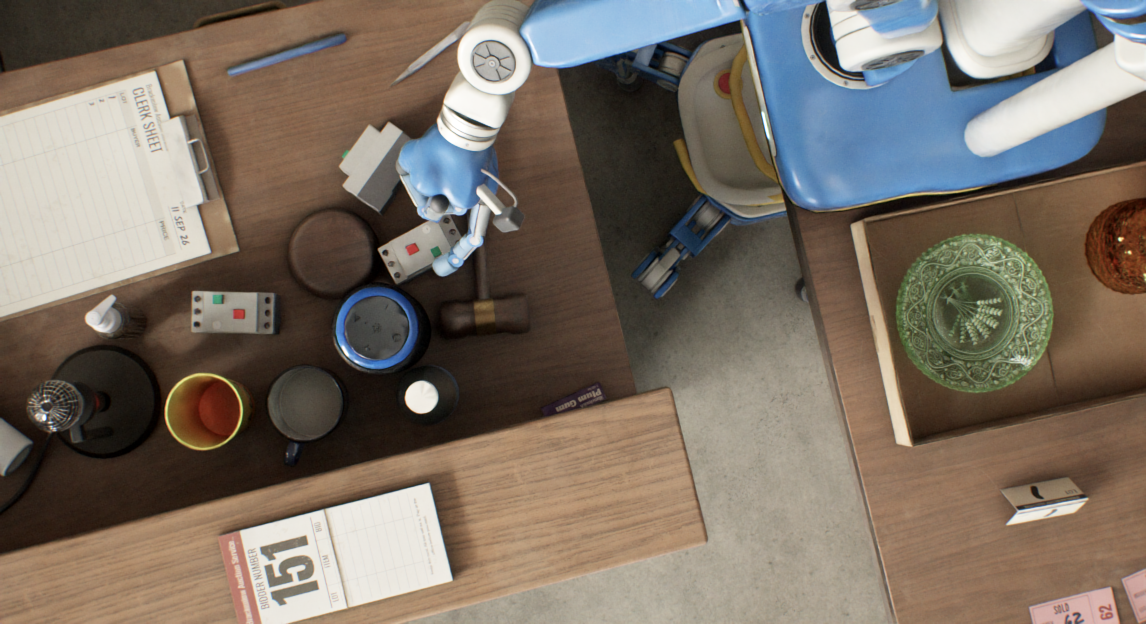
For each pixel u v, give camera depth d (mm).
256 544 1467
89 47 2570
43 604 1462
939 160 1727
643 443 1505
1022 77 1735
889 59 1604
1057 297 1893
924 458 1882
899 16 1466
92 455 1656
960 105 1729
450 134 1415
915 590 1876
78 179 1671
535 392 1700
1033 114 1510
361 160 1651
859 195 1724
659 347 2614
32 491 1660
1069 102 1420
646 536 1502
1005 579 1884
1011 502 1852
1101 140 1912
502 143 1707
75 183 1670
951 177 1731
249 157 1688
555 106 1713
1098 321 1895
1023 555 1886
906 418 1811
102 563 1467
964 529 1882
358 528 1474
